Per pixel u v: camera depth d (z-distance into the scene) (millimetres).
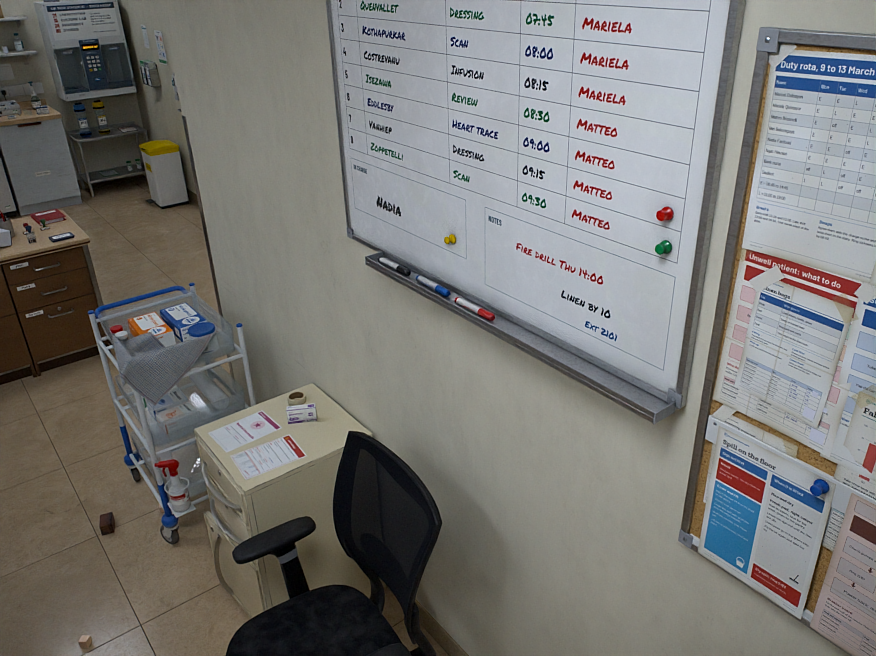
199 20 2664
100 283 5553
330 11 1911
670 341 1334
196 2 2637
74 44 6996
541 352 1536
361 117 1951
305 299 2658
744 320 1193
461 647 2487
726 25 1070
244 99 2556
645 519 1552
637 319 1382
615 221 1352
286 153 2417
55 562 3015
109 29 7133
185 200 7213
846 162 992
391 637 2128
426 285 1866
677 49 1145
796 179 1054
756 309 1169
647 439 1475
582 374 1454
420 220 1873
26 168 6889
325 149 2193
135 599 2832
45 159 6961
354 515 2164
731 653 1468
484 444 1977
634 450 1515
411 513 1950
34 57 7120
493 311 1730
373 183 2004
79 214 7037
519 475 1886
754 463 1256
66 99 7116
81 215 7009
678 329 1311
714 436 1309
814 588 1244
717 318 1227
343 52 1925
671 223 1253
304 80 2168
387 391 2350
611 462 1584
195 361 2837
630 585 1659
